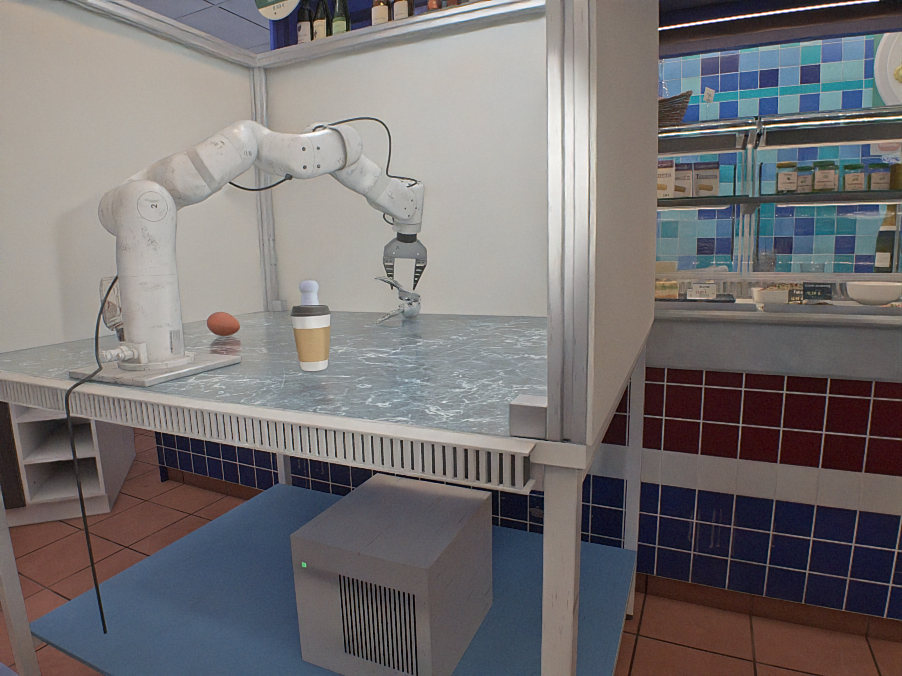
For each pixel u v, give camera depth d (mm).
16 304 1182
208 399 739
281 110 1813
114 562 1879
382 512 1153
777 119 1711
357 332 1333
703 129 3219
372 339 1219
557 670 592
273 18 2217
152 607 1280
